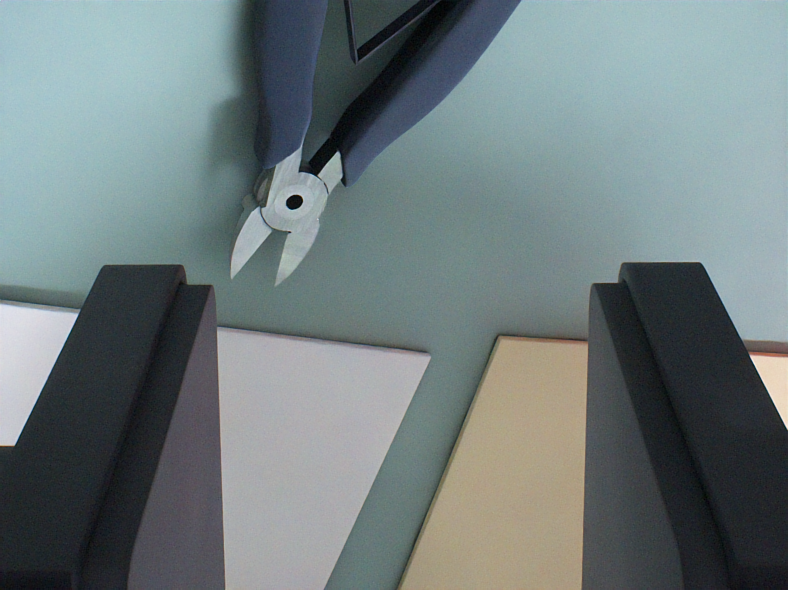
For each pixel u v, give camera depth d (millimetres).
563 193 345
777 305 383
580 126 338
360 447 357
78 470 79
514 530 386
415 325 348
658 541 80
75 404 86
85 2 287
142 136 303
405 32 312
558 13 322
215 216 317
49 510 75
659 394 90
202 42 298
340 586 377
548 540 392
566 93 332
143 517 77
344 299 338
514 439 372
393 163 326
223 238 320
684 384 88
